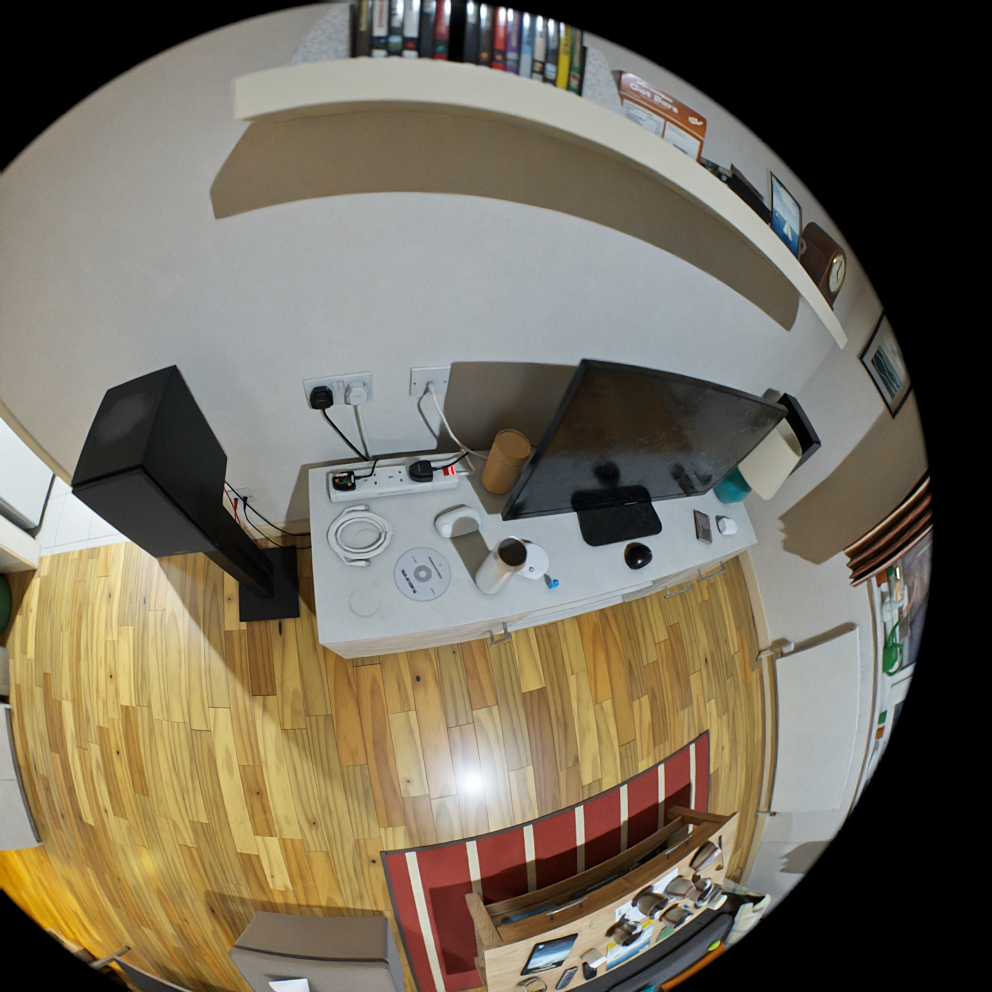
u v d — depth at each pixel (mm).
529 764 999
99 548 1290
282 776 972
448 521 786
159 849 746
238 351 597
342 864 828
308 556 1307
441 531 790
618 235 398
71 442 646
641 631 1190
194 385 641
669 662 1127
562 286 534
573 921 410
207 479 640
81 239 239
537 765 996
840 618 530
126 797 833
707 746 931
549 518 828
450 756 1022
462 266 500
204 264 404
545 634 1198
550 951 344
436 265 496
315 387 718
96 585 1216
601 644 1175
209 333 537
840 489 552
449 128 246
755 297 409
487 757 1018
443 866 826
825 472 643
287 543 1327
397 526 812
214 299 474
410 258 479
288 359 646
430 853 854
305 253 440
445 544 796
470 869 816
